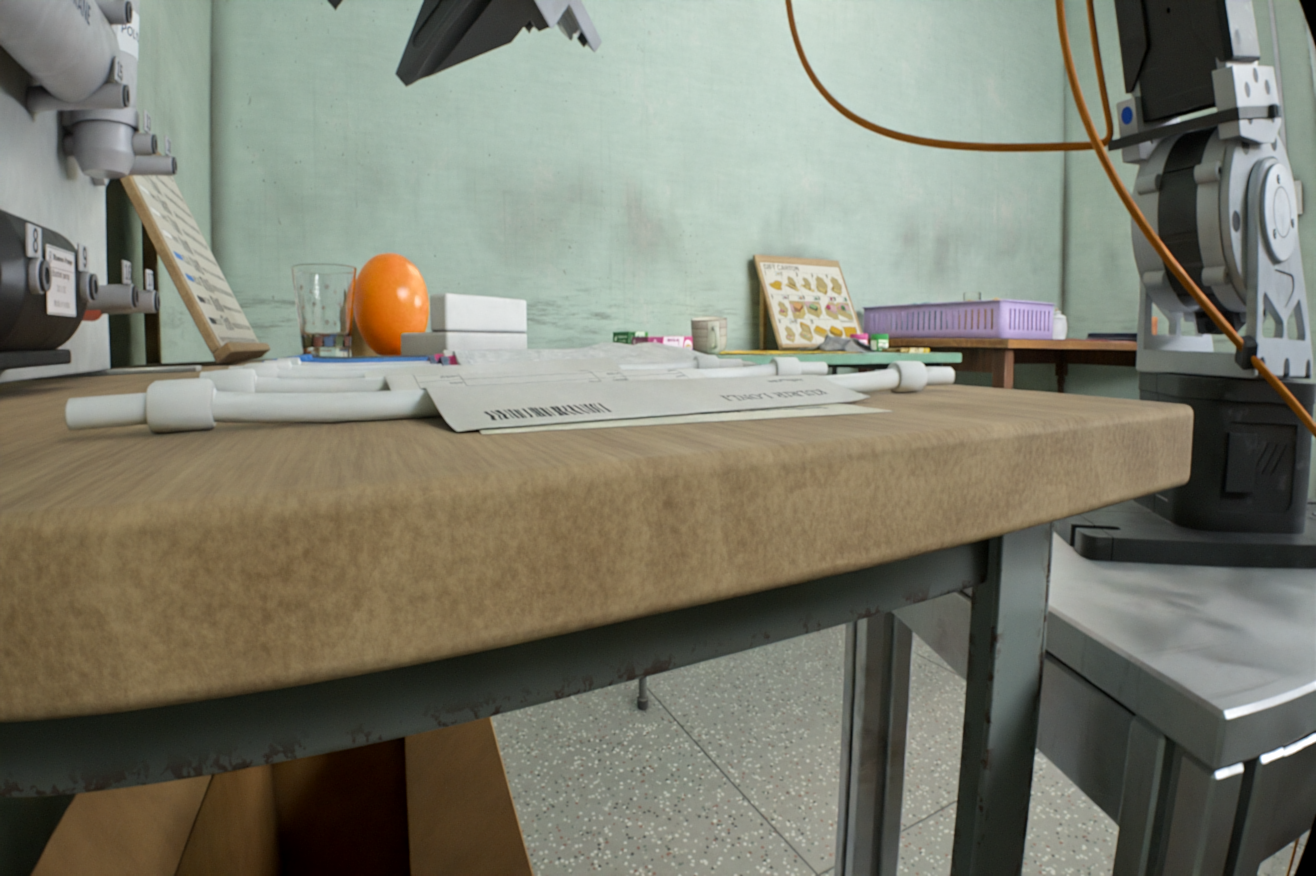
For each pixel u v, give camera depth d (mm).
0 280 270
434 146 1999
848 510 140
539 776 1489
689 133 2398
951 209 3070
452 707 149
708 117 2430
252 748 130
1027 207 3350
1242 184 291
